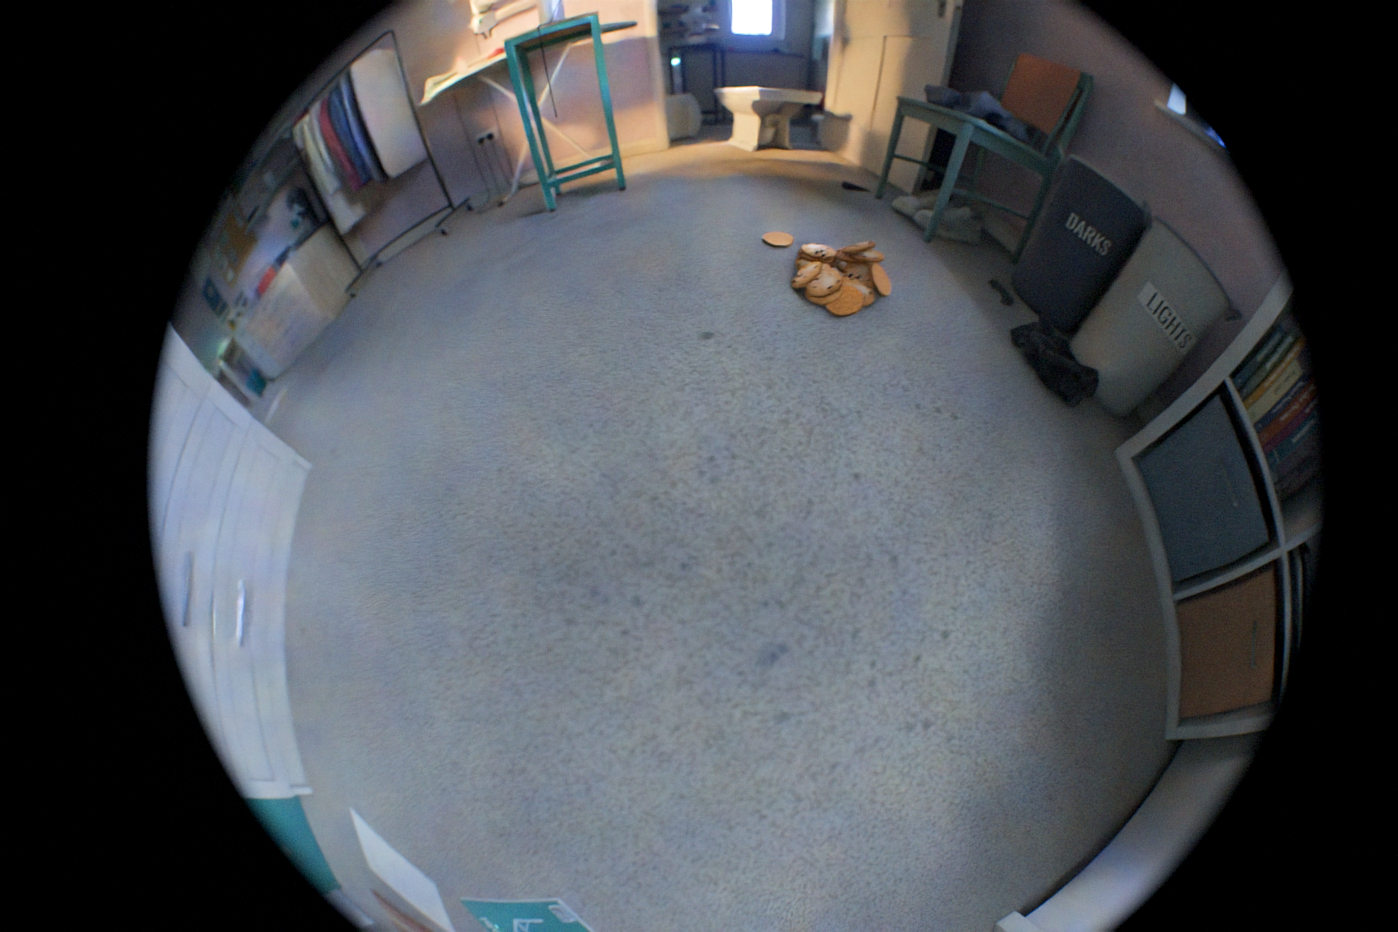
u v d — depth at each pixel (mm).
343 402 553
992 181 769
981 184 833
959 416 481
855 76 803
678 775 278
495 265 756
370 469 447
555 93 813
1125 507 401
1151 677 233
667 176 1033
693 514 414
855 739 294
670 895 189
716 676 332
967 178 773
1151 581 323
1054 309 592
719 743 298
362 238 926
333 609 310
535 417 482
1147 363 342
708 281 626
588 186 1061
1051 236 473
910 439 460
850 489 427
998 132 375
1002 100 388
